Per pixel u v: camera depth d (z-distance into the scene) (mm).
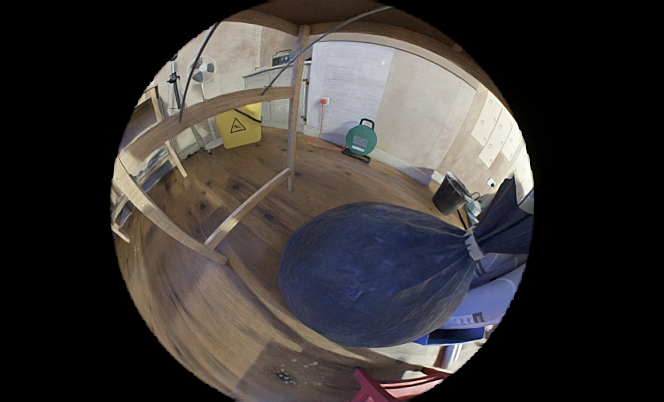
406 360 171
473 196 809
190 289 261
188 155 821
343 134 1054
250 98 190
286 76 804
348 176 812
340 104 856
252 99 196
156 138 62
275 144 1027
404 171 969
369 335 89
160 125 58
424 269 83
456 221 690
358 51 441
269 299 337
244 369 127
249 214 544
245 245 448
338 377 158
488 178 566
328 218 199
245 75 854
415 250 97
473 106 328
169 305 159
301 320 164
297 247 188
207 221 476
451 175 676
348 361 207
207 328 190
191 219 459
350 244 136
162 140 75
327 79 722
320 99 890
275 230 513
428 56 223
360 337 93
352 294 105
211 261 368
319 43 460
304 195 659
